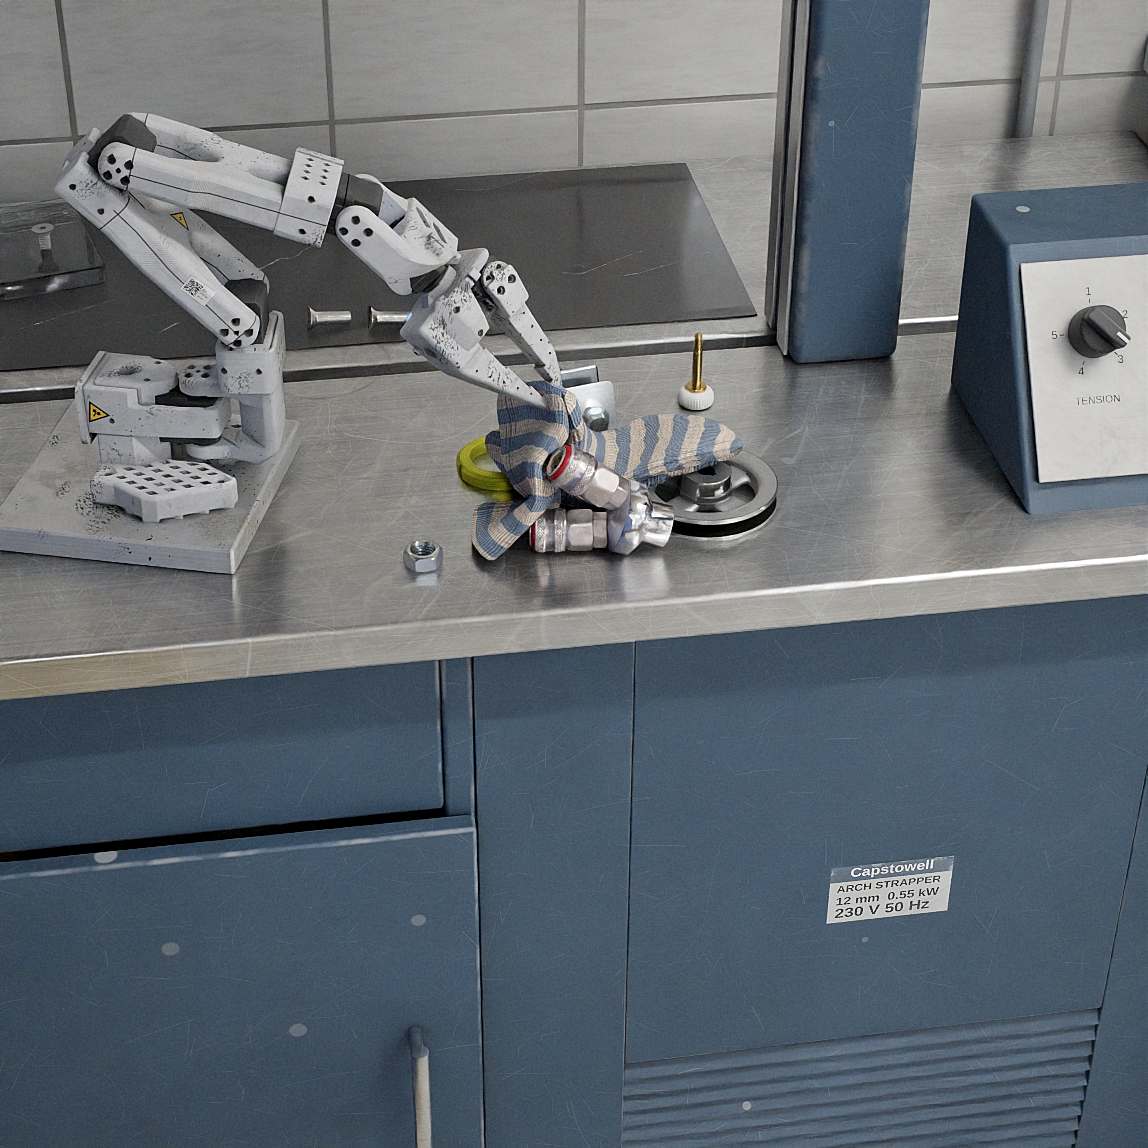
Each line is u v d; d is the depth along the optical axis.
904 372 1.576
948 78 1.889
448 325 1.334
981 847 1.554
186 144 1.317
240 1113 1.559
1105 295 1.432
